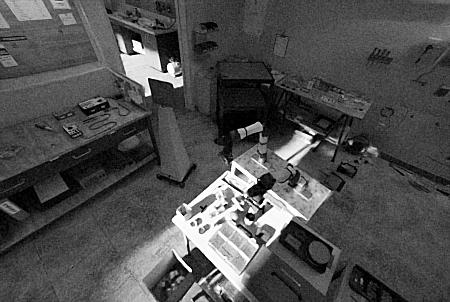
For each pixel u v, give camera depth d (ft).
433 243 6.935
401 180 8.868
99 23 6.407
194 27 9.030
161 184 8.021
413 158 9.014
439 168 8.455
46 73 6.039
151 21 14.367
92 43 6.511
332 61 9.136
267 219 4.663
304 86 9.349
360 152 9.624
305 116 10.129
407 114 8.355
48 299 5.321
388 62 7.795
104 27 6.551
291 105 10.648
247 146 9.942
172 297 4.801
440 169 8.629
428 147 8.487
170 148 6.858
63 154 5.441
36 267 5.809
